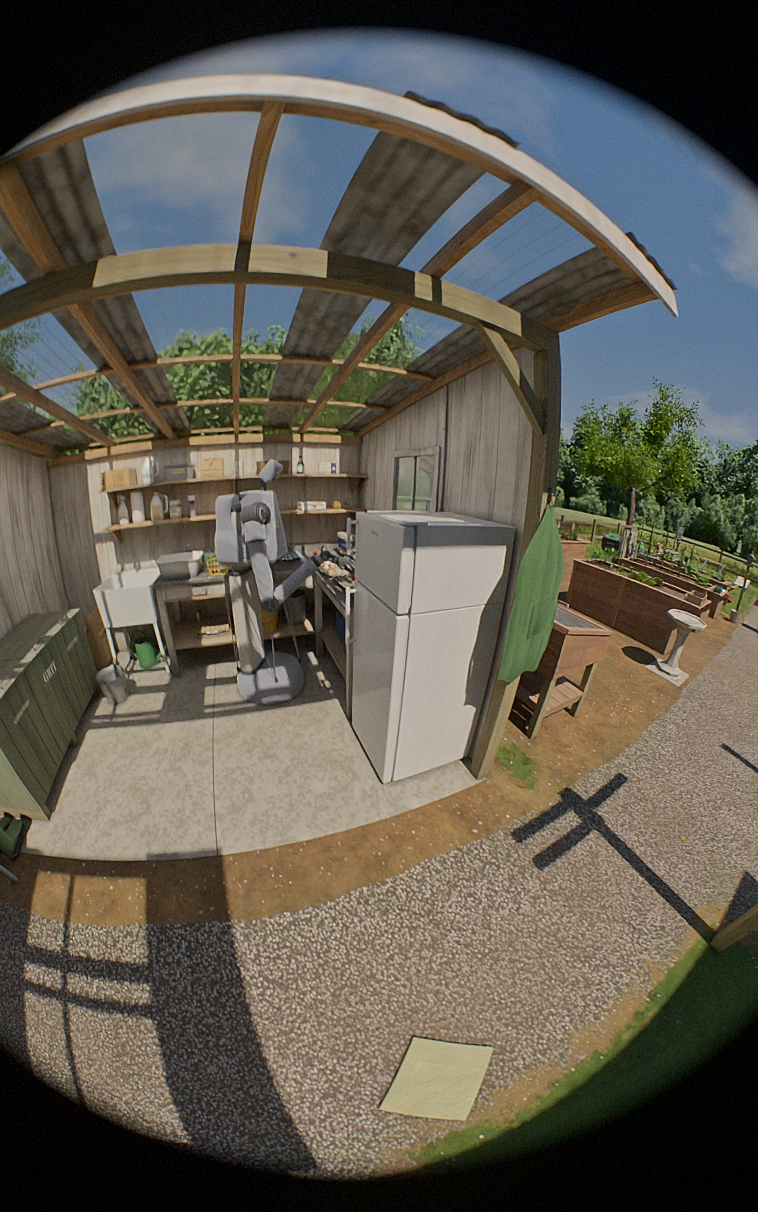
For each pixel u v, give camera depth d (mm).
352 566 2209
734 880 613
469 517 1683
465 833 1443
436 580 1369
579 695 2163
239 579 2204
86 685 2017
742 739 1562
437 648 1503
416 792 1717
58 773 1427
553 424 1102
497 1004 591
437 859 1311
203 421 25474
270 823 1478
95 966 514
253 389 26322
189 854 1219
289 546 3266
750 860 645
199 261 529
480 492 1655
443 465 1904
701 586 3803
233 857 1260
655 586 3519
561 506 46014
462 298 808
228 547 2052
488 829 1452
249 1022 523
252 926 943
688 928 549
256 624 2482
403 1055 429
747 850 718
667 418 10754
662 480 12726
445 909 1056
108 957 586
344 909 1069
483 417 1521
